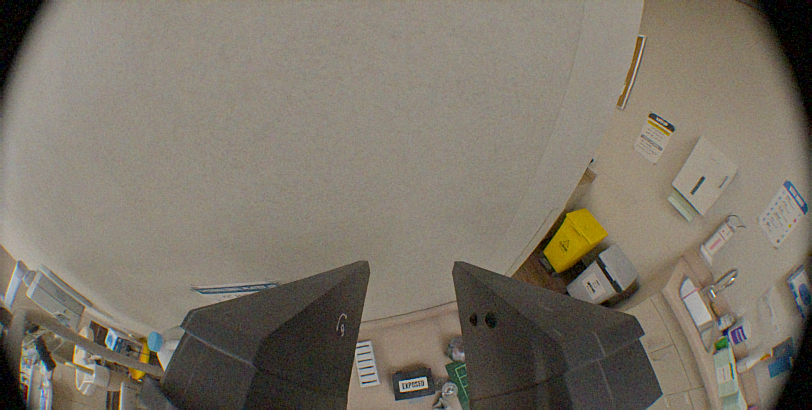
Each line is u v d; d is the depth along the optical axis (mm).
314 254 212
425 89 114
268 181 134
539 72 110
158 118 65
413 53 95
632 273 757
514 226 269
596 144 179
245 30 59
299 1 58
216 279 208
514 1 70
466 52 98
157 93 54
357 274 90
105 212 72
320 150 129
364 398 343
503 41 92
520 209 241
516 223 265
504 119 140
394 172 159
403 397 320
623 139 805
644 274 738
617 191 950
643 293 597
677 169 450
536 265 1494
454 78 111
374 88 107
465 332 78
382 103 116
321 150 130
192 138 88
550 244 1393
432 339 447
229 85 77
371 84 105
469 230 246
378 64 97
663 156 532
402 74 104
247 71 76
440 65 103
